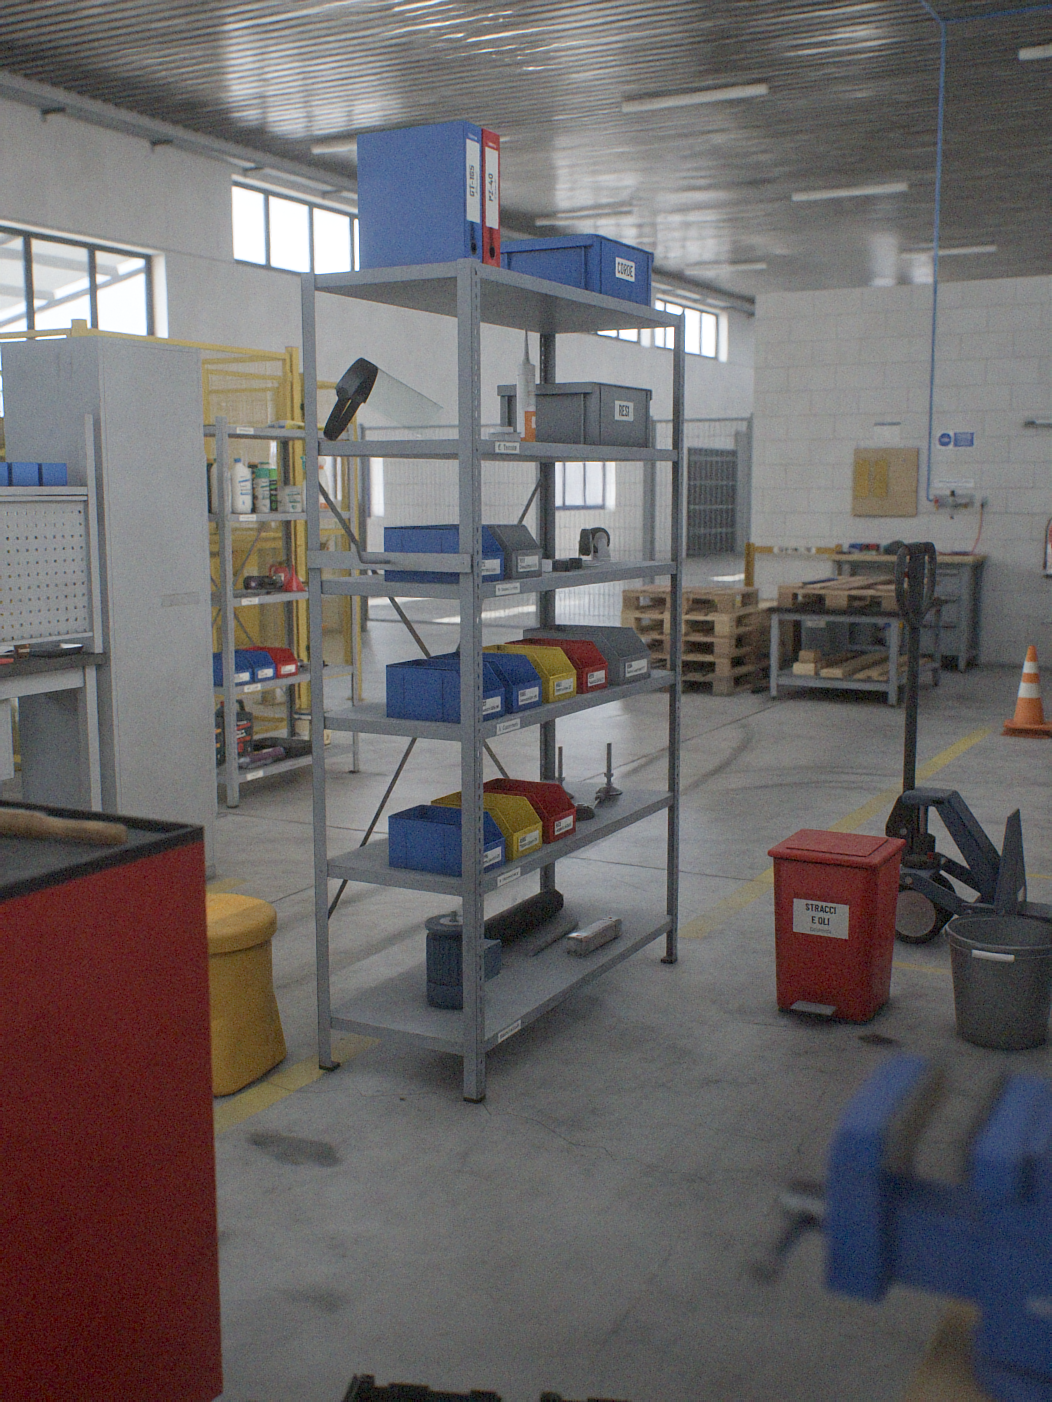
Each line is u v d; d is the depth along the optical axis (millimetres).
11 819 2039
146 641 5069
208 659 5357
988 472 11723
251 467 7062
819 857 3918
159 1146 1997
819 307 12190
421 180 3343
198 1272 2086
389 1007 3695
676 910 4467
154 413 5030
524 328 4259
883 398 12038
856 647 11811
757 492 12639
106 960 1885
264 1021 3597
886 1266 926
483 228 3380
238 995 3516
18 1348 1797
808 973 3991
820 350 12231
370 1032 3582
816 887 3940
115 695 4956
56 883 1801
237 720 7003
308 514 3470
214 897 3708
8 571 4547
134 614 5009
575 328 4262
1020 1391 864
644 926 4371
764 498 12617
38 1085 1797
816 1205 959
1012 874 4579
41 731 5121
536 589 3553
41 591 4668
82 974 1849
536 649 3891
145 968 1949
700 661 10805
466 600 3297
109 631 4914
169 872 1978
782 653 11158
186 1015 2028
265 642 9812
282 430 6777
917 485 11997
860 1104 915
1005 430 11622
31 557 4623
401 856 3535
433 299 3598
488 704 3447
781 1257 897
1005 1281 878
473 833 3365
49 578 4694
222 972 3486
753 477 12639
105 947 1882
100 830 1979
